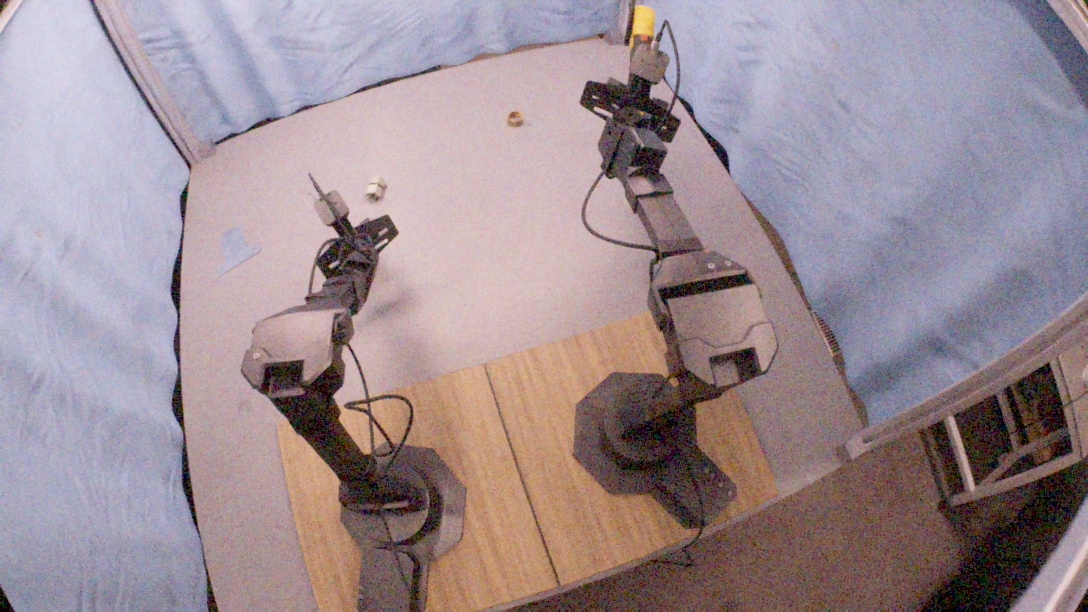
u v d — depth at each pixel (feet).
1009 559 3.010
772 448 2.761
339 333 1.563
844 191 2.591
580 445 2.701
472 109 3.895
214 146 3.749
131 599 1.570
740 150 3.423
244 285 3.194
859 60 2.092
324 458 1.752
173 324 3.012
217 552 2.400
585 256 3.308
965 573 3.522
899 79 1.902
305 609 2.306
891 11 1.744
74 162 2.034
